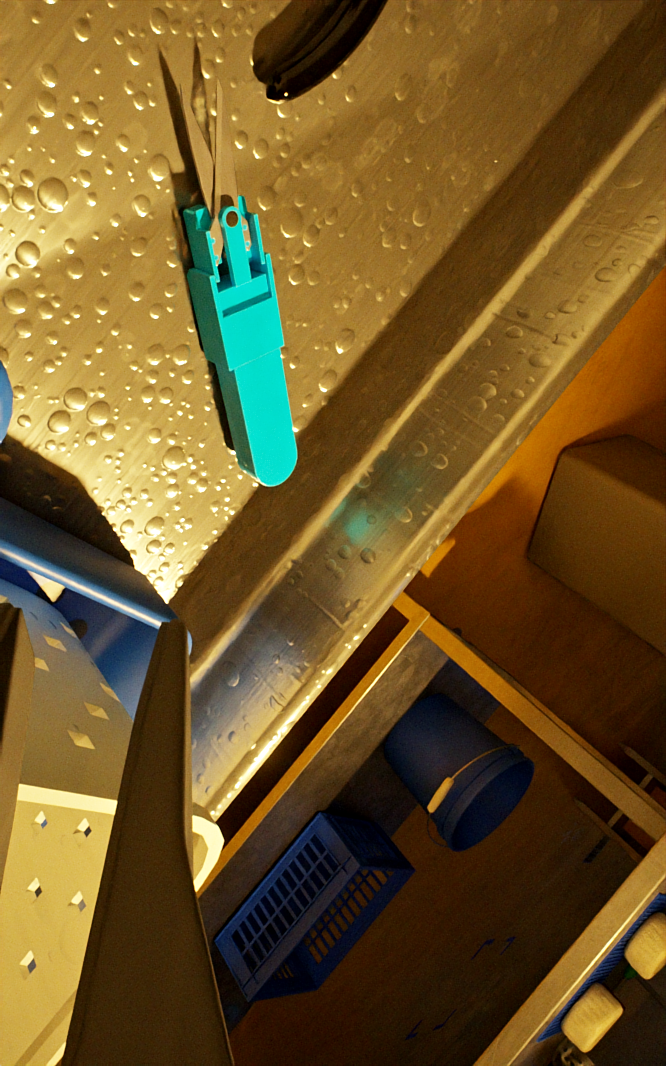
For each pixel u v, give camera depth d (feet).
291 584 0.843
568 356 0.778
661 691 13.009
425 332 0.809
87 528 0.673
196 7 0.510
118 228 0.554
